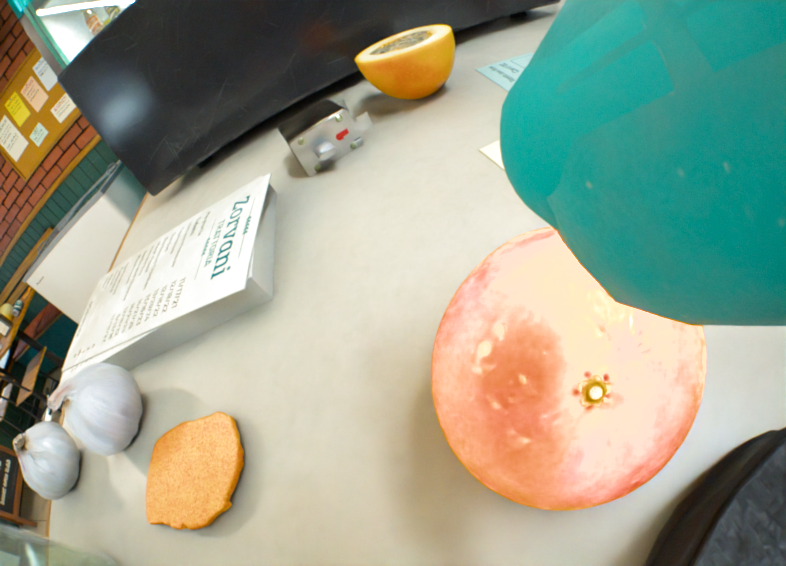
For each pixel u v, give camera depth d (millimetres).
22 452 114
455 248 142
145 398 160
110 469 137
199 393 147
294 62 282
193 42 239
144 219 354
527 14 323
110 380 132
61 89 1290
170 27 221
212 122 299
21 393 1436
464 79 244
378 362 123
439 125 209
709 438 63
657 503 61
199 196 304
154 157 302
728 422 62
